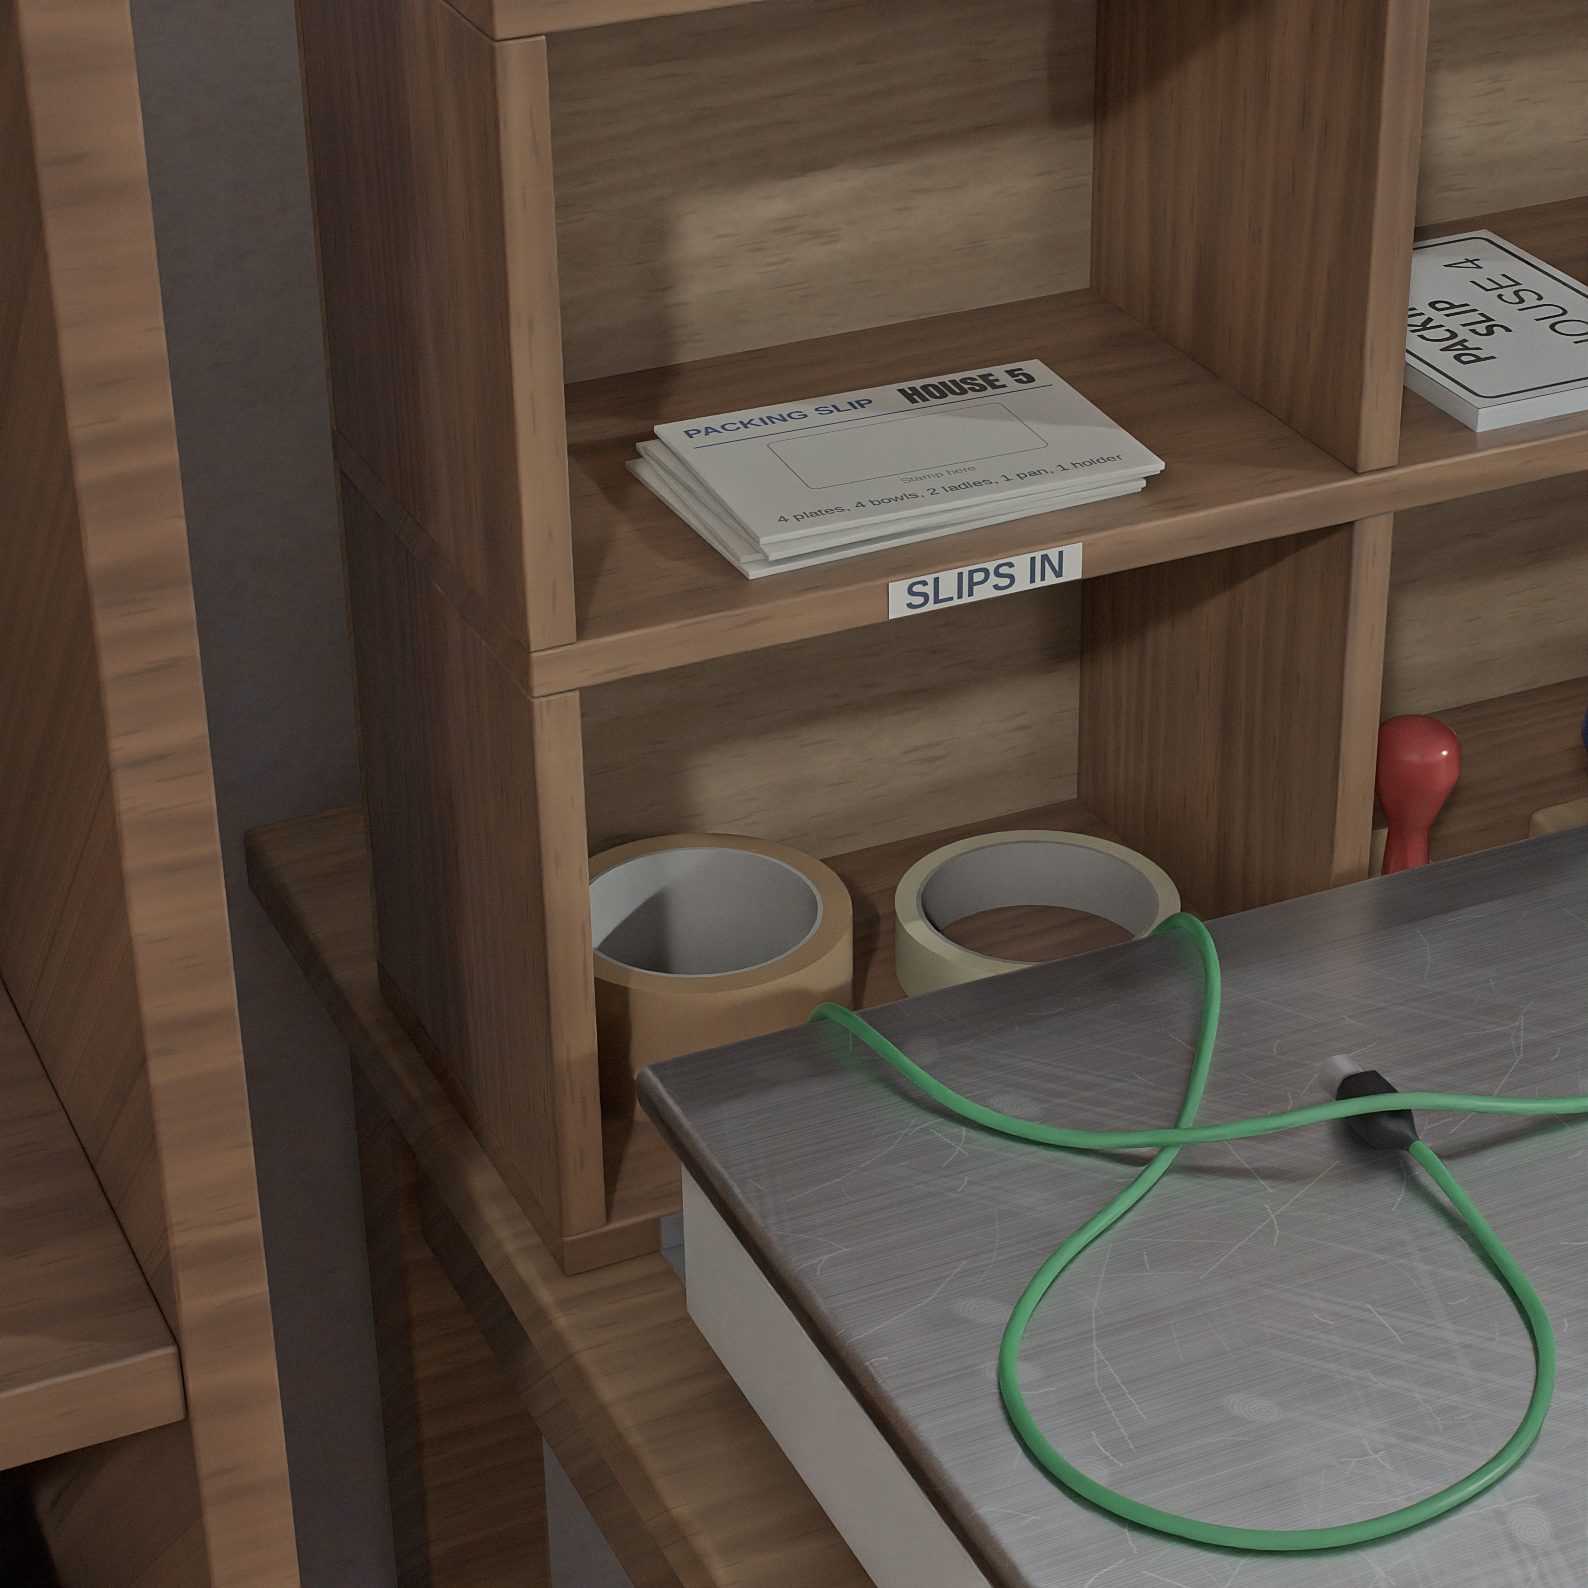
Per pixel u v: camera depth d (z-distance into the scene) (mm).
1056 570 1017
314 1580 1483
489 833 1031
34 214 710
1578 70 1224
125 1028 816
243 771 1301
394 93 962
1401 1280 897
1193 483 1046
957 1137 954
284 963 1344
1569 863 1073
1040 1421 852
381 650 1099
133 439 732
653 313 1119
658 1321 1040
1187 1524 813
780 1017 1090
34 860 886
